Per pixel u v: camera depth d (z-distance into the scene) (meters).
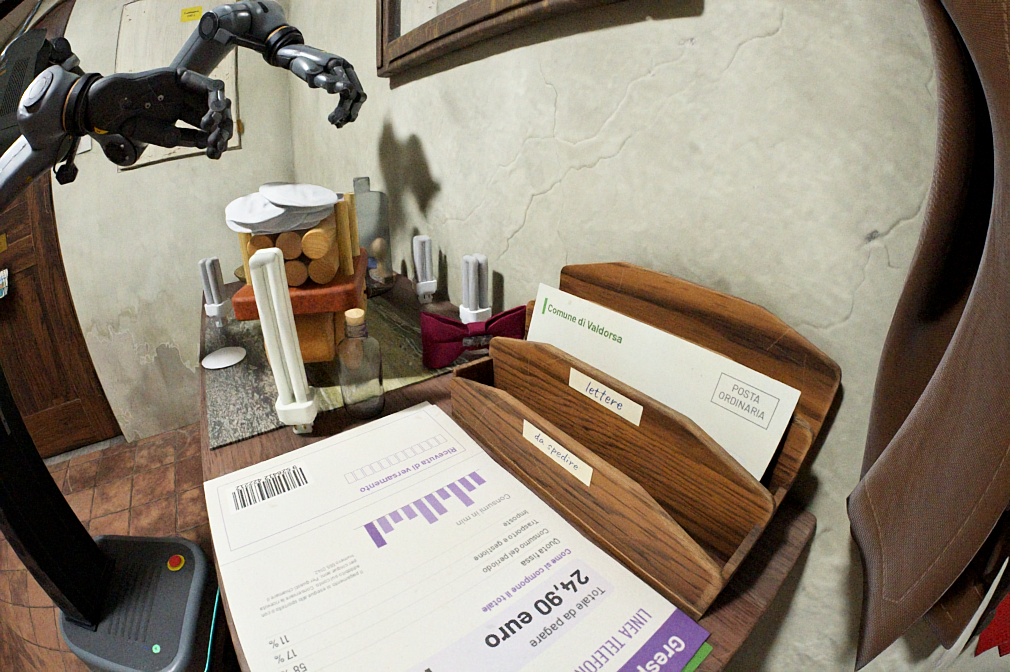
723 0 0.200
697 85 0.245
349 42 0.734
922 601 0.053
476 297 0.491
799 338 0.220
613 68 0.296
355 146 0.823
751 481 0.188
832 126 0.179
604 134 0.327
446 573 0.218
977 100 0.054
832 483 0.229
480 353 0.478
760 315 0.240
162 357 1.379
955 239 0.105
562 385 0.297
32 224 0.895
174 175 1.187
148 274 1.248
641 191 0.315
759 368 0.249
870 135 0.160
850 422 0.214
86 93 0.205
